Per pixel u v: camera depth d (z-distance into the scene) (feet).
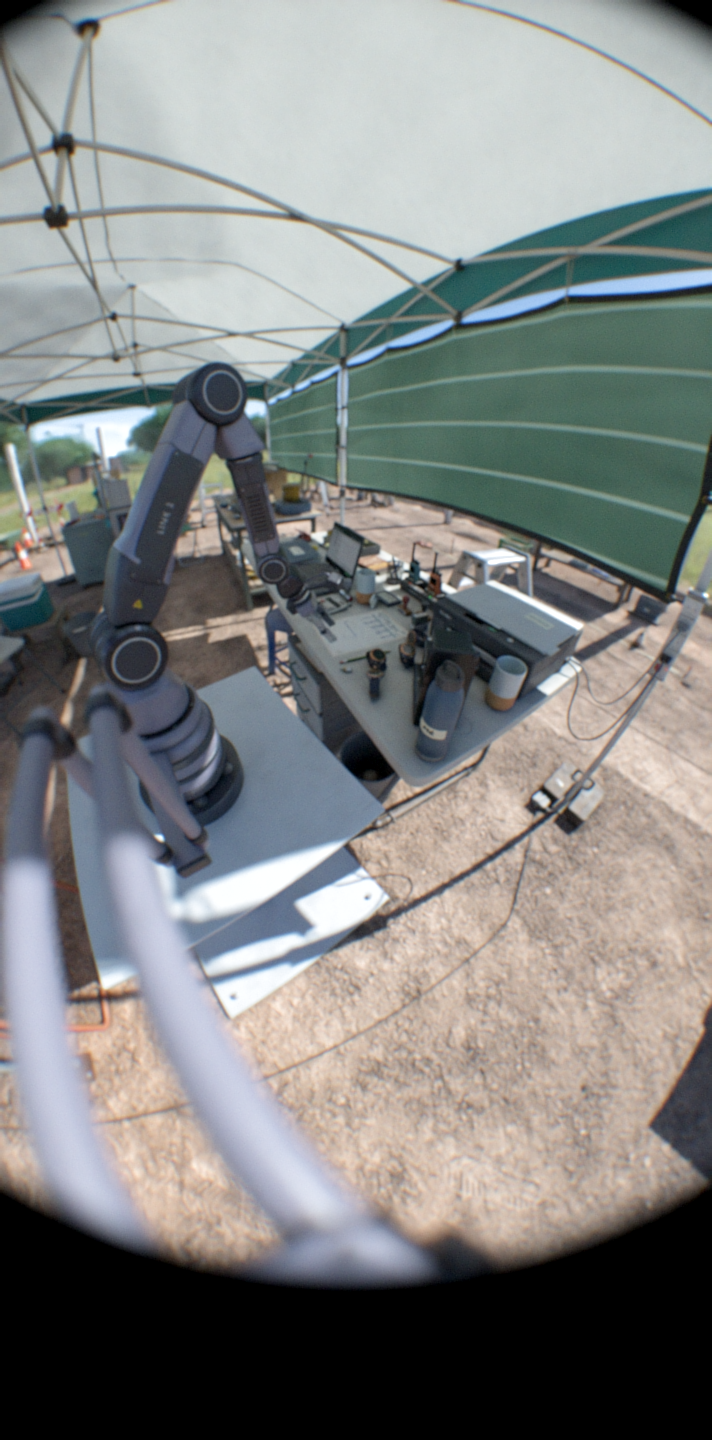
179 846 0.924
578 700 5.681
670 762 4.052
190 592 9.875
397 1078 1.269
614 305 1.854
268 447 12.730
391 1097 1.113
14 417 6.869
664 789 3.638
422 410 4.502
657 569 2.357
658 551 2.316
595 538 2.838
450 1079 1.216
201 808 1.494
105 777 0.350
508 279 2.712
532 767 4.420
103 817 0.292
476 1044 1.475
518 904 2.690
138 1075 0.987
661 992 1.382
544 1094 0.915
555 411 2.778
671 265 1.323
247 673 2.769
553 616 2.970
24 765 0.346
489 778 4.318
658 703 5.360
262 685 2.639
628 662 6.710
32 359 5.405
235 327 7.157
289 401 9.420
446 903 2.807
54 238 2.207
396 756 2.131
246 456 1.332
